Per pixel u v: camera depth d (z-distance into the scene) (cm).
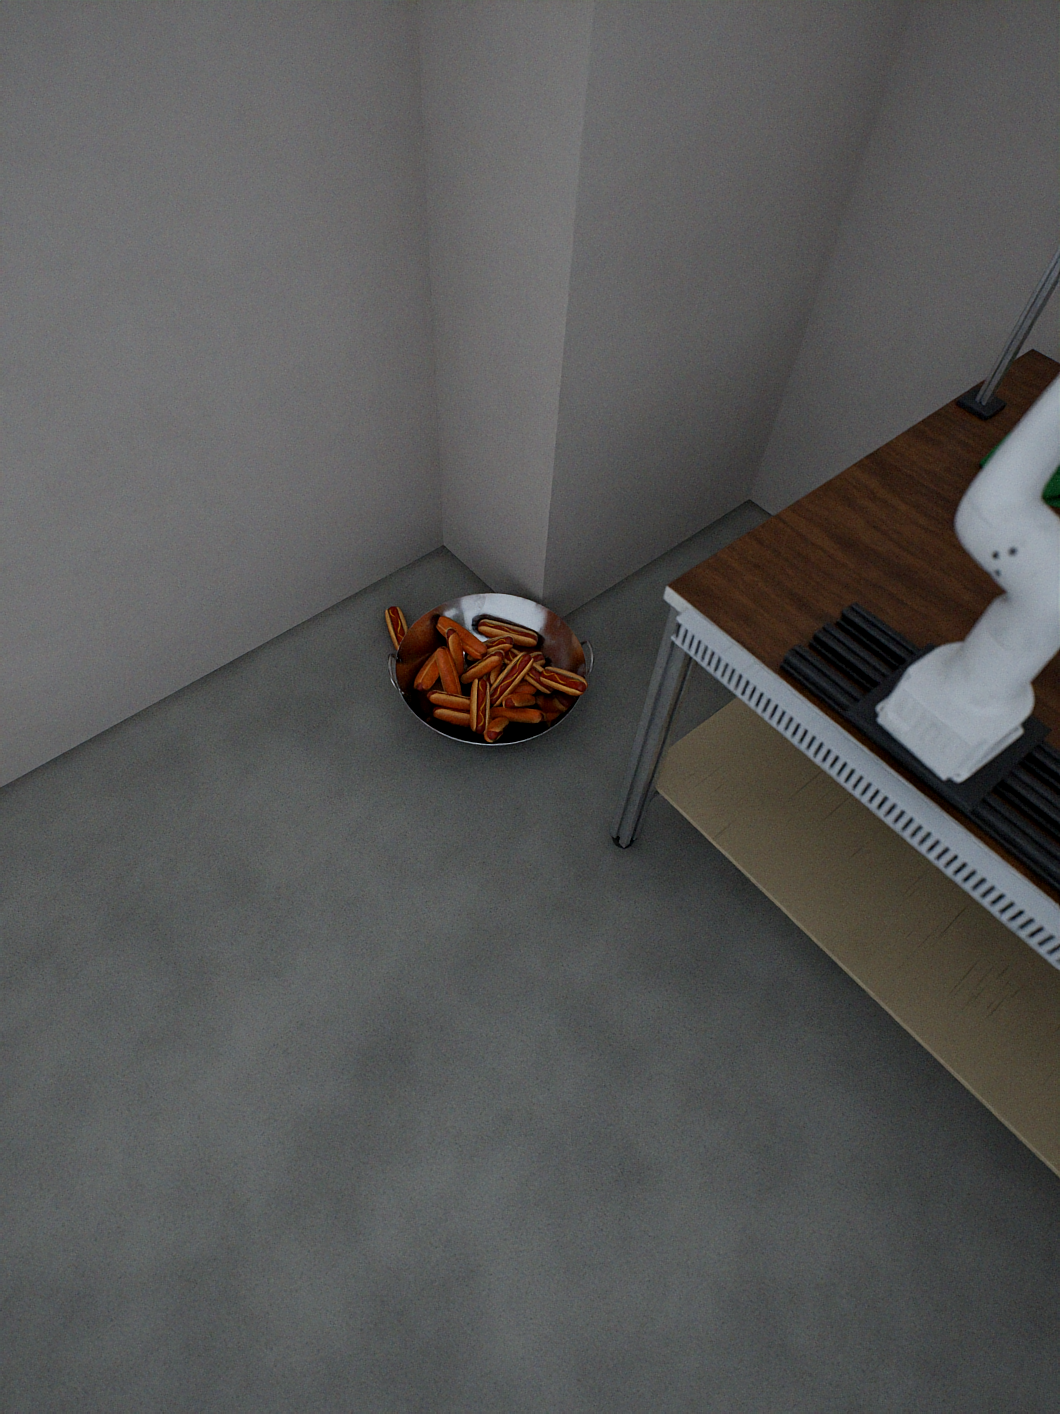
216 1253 139.7
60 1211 142.1
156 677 195.5
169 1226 141.5
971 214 165.7
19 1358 131.0
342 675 207.4
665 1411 130.7
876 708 105.0
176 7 116.3
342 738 197.1
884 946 149.7
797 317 200.2
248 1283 137.6
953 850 99.3
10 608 159.3
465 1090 155.4
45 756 188.9
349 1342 133.8
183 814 184.4
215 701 201.5
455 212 156.3
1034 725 105.0
